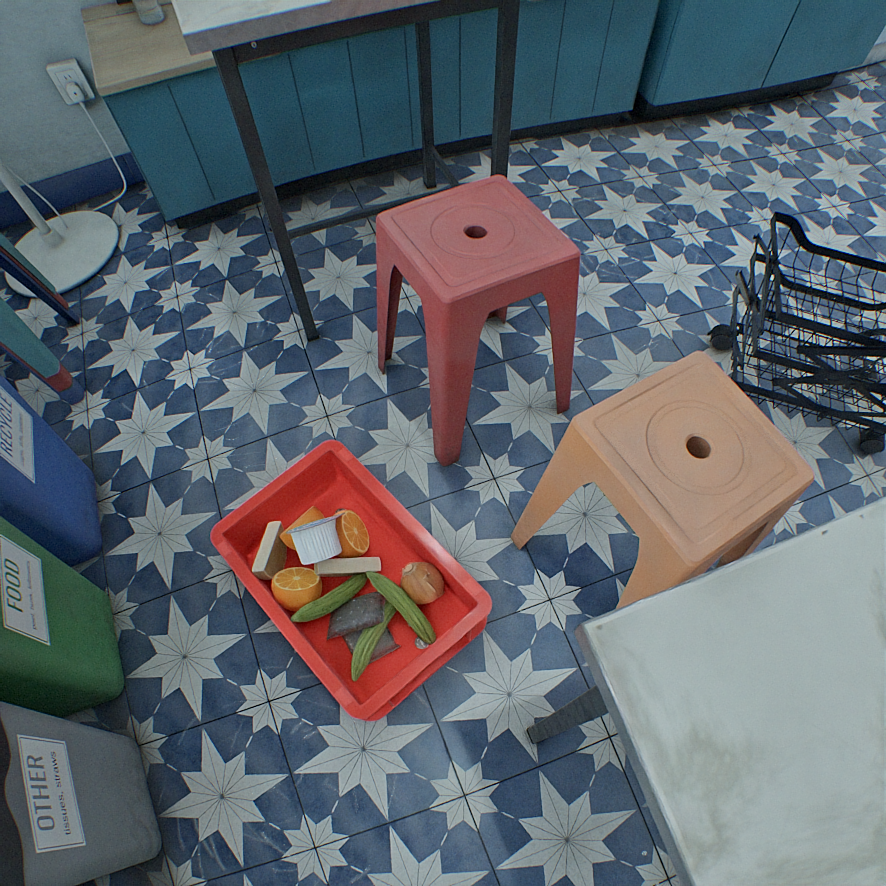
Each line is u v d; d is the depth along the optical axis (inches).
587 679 43.95
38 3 48.91
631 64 60.22
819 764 14.05
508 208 37.21
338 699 39.66
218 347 55.50
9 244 46.81
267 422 52.17
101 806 33.72
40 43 51.15
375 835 40.37
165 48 46.93
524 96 60.40
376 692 39.90
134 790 38.94
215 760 42.22
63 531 42.53
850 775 13.91
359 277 58.25
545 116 63.67
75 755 33.02
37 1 48.79
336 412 52.36
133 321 57.36
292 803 41.17
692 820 13.73
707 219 61.58
